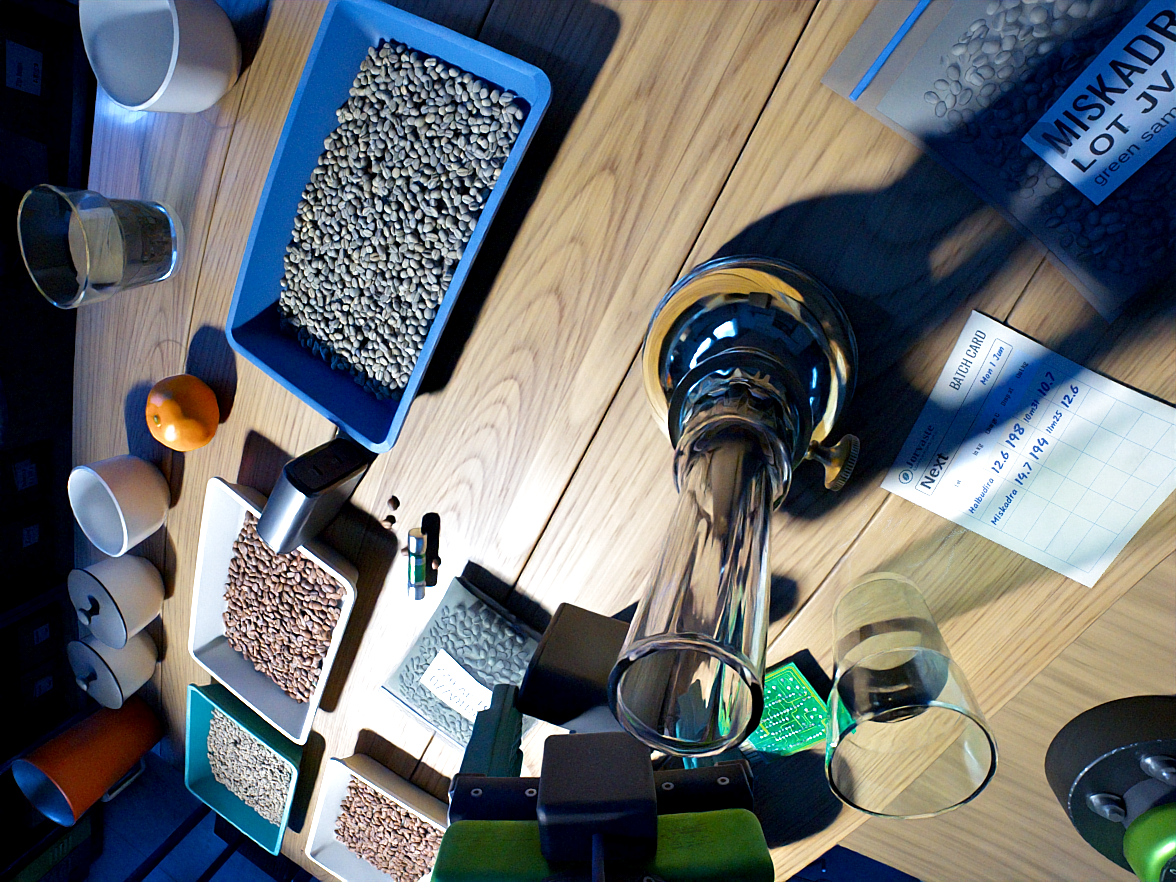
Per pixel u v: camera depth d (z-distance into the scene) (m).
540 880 0.139
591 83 0.294
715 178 0.291
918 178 0.260
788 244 0.290
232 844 1.364
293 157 0.328
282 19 0.331
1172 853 0.384
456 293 0.314
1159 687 0.440
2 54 1.147
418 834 0.524
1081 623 0.294
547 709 0.248
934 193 0.260
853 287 0.286
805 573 0.339
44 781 0.588
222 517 0.447
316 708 0.468
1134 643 0.436
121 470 0.446
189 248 0.407
